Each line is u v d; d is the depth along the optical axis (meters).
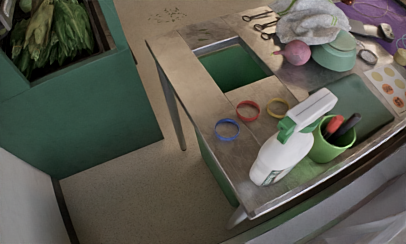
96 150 1.315
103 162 1.462
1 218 0.714
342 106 0.606
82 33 0.902
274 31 0.760
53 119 0.961
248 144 0.567
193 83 0.658
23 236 0.786
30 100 0.817
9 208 0.797
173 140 1.541
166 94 0.962
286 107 0.615
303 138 0.354
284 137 0.313
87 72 0.849
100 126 1.153
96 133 1.185
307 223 0.748
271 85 0.650
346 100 0.615
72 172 1.399
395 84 0.649
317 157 0.518
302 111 0.278
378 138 0.510
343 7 0.843
